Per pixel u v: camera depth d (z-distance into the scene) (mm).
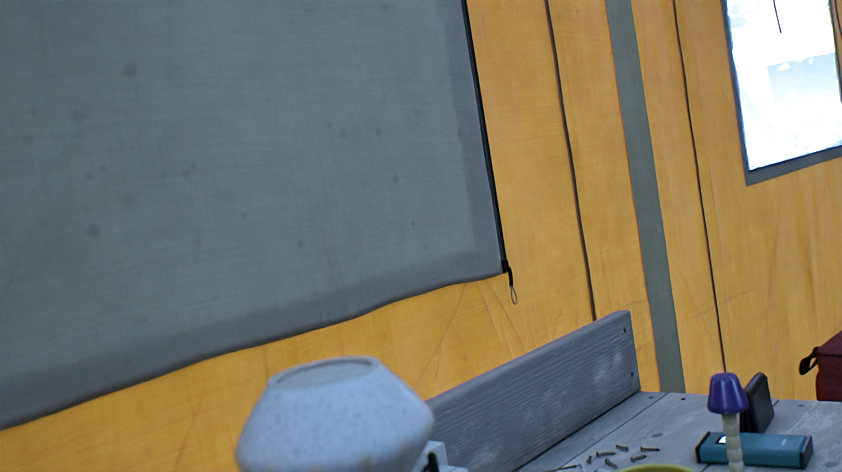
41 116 816
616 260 1655
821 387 2070
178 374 919
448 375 1251
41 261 807
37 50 817
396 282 1173
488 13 1392
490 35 1392
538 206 1462
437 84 1269
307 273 1055
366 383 649
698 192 1968
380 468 619
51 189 819
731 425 933
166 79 923
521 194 1426
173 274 914
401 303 1189
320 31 1099
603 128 1653
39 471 799
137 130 893
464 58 1322
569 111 1563
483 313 1326
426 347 1221
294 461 610
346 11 1136
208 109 962
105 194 861
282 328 1020
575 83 1587
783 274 2374
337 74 1116
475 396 1135
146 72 906
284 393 644
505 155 1399
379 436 621
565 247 1517
